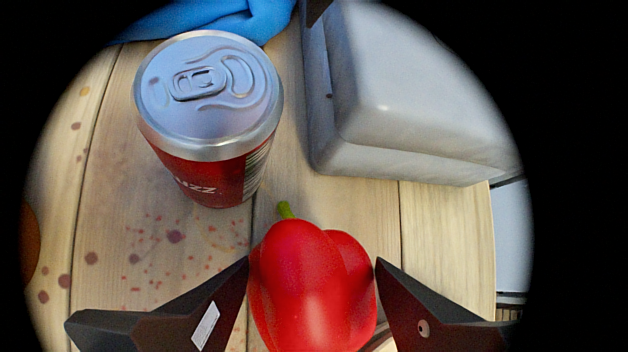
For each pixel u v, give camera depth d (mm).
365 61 102
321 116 154
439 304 73
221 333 99
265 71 91
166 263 160
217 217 170
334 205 187
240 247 170
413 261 195
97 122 161
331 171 176
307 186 185
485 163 148
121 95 166
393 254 192
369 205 193
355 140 128
